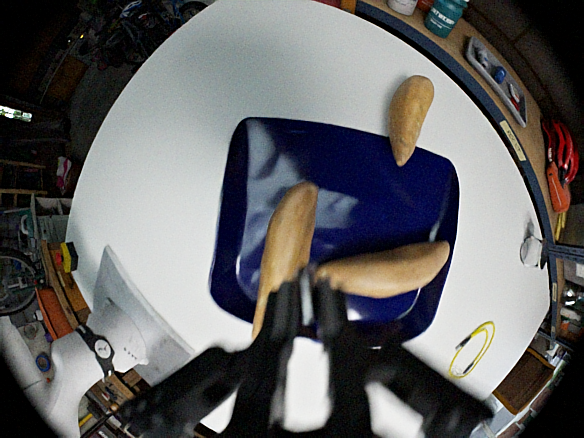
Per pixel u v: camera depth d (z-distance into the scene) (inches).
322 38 9.93
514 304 8.05
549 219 7.21
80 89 64.50
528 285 7.65
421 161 9.39
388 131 8.86
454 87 8.78
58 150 57.11
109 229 12.39
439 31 8.12
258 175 10.28
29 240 21.70
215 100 10.91
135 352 10.40
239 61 10.67
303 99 10.25
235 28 10.68
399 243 9.38
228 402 11.52
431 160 9.31
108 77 57.42
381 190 9.58
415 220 9.29
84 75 65.37
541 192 7.63
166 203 11.44
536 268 7.40
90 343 6.60
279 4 10.17
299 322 9.67
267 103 10.51
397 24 10.27
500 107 8.37
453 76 20.33
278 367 2.06
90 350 6.20
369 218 9.61
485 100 9.50
